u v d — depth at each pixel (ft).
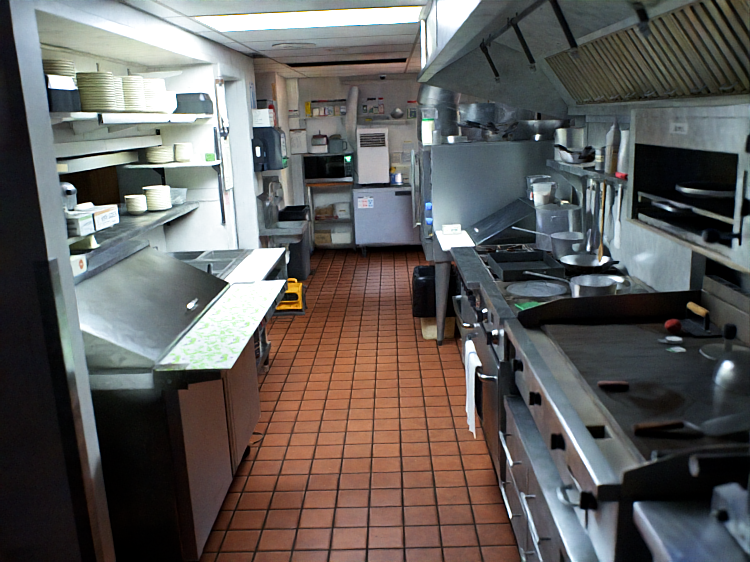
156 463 7.631
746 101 7.663
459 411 13.090
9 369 6.168
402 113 28.014
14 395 6.227
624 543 4.845
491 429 9.914
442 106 17.275
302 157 29.142
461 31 6.248
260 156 18.246
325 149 27.801
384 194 27.070
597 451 5.192
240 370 10.403
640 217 7.467
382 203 27.155
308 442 12.088
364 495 10.311
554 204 13.006
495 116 17.588
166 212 13.273
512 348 8.887
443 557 8.786
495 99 15.356
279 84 26.303
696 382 6.456
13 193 5.790
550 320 8.565
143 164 14.547
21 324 6.064
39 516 6.517
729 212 5.775
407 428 12.469
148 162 14.451
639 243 10.349
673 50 8.649
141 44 10.787
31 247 5.897
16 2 5.529
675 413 5.825
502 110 16.610
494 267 11.271
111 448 7.599
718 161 7.442
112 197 19.595
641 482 4.730
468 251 13.078
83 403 6.476
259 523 9.698
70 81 8.516
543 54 14.114
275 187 24.198
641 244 10.267
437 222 16.081
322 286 23.404
